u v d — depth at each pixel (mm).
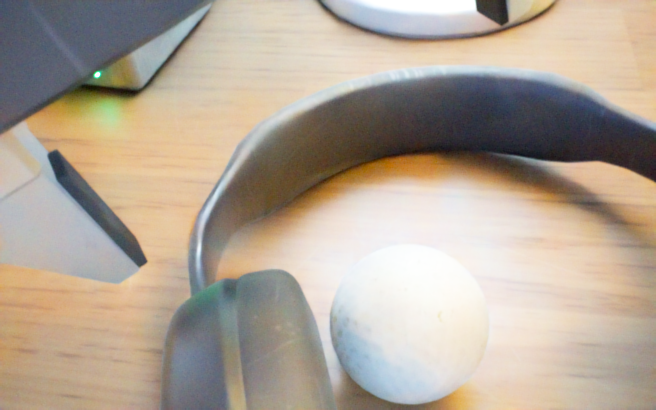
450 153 265
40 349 214
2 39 67
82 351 212
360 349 169
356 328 169
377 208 247
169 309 221
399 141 260
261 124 227
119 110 305
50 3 67
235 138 283
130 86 307
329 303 218
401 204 247
